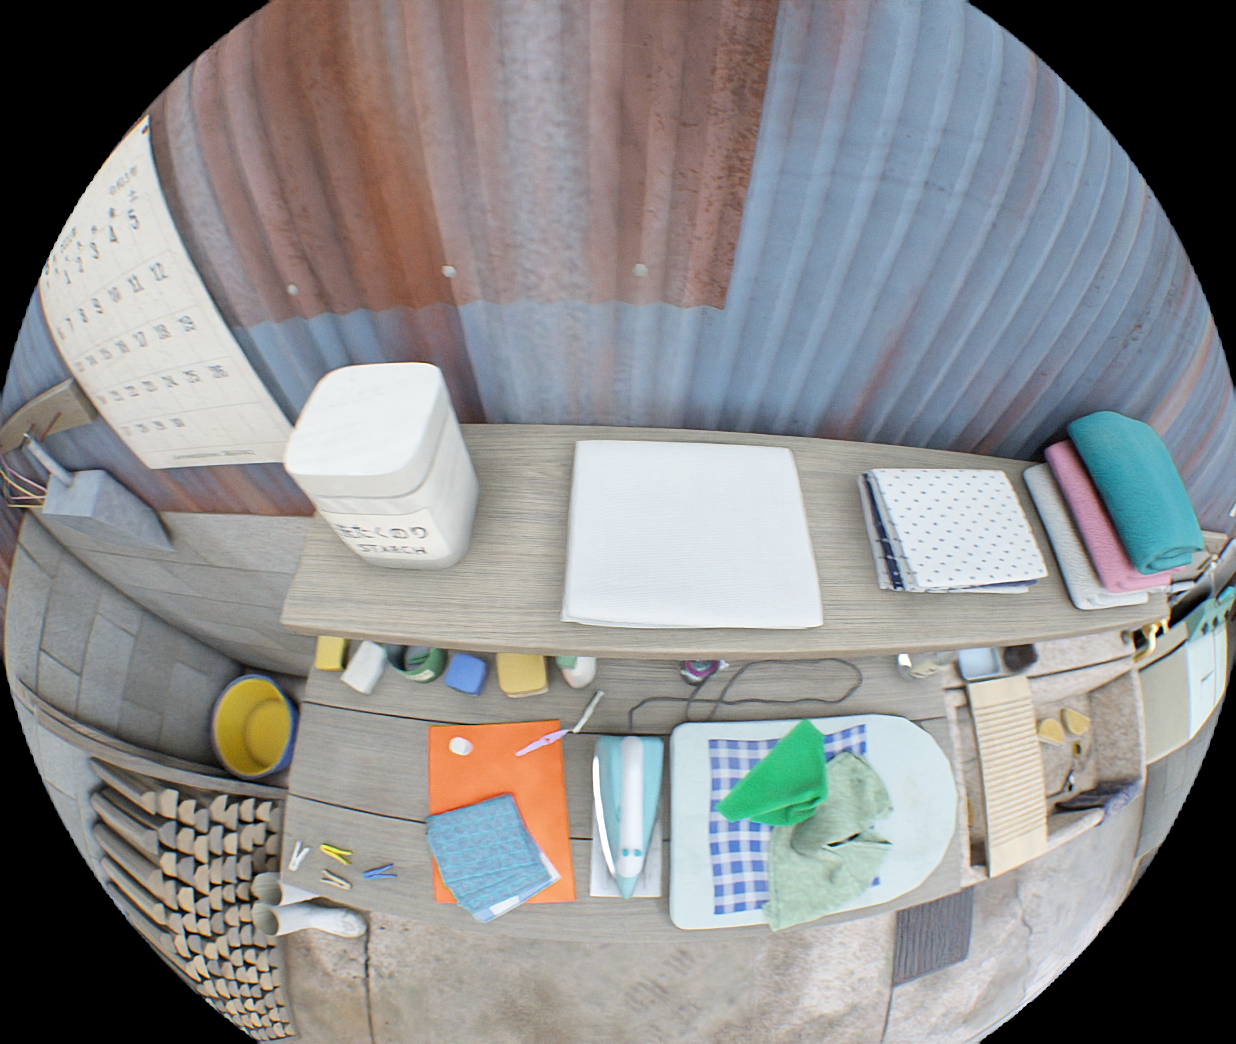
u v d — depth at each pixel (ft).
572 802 2.505
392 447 0.831
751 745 2.588
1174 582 2.496
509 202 0.858
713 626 1.082
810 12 0.485
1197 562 2.203
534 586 1.130
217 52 0.347
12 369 0.749
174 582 2.771
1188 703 2.300
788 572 1.122
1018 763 2.704
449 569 1.144
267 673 5.222
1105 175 0.501
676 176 0.809
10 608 1.476
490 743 2.644
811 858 2.208
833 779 2.452
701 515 1.205
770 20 0.506
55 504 1.416
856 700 2.818
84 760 2.204
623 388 1.306
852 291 0.996
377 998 3.329
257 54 0.431
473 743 2.638
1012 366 1.121
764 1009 3.475
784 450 1.300
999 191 0.691
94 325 0.870
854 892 2.064
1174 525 0.794
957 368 1.154
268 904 3.066
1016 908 3.676
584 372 1.257
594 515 1.189
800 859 2.193
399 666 2.781
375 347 1.180
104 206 0.533
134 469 1.596
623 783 2.154
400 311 1.088
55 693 2.026
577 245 0.940
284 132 0.631
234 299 0.962
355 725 2.651
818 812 2.301
